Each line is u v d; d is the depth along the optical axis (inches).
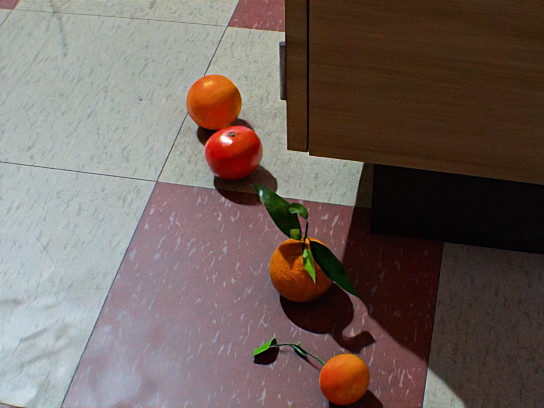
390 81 32.83
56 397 32.57
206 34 48.62
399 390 32.98
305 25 31.95
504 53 31.22
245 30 48.89
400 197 36.91
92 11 50.34
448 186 36.10
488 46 31.15
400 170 35.99
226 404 32.52
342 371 31.51
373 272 36.95
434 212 37.12
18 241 37.99
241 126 40.04
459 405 32.51
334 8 31.23
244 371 33.54
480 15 30.41
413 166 35.23
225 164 39.29
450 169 35.01
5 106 44.39
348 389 31.51
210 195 40.00
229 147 39.16
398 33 31.45
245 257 37.48
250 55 47.27
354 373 31.57
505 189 35.70
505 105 32.63
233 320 35.20
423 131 34.05
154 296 36.00
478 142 33.93
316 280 34.55
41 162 41.47
